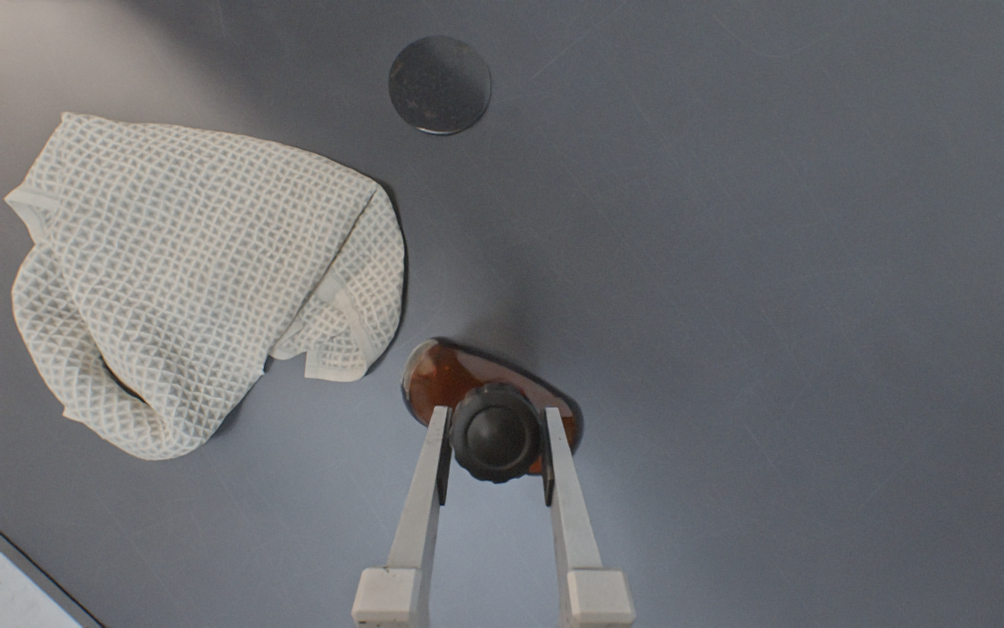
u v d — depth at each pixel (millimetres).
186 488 331
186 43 353
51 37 349
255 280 321
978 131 378
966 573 352
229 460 333
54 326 289
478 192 355
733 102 370
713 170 365
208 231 314
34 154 342
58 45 349
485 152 358
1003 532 355
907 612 348
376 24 361
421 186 354
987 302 368
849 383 358
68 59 348
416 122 349
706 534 345
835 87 375
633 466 346
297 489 334
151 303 304
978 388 362
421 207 353
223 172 319
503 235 354
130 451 295
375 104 357
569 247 356
